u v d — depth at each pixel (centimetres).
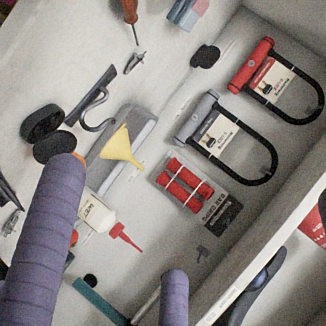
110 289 90.0
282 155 80.5
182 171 80.8
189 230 85.4
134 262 88.6
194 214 82.6
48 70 36.8
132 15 39.5
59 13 32.0
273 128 81.0
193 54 77.0
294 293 79.6
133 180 88.6
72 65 40.1
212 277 77.4
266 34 81.3
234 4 77.2
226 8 74.3
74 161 12.5
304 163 74.2
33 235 10.3
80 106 47.7
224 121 80.1
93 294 84.5
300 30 72.8
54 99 41.7
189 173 80.7
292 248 79.9
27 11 29.6
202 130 81.3
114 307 89.8
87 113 52.2
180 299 18.9
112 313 83.1
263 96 78.2
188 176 80.2
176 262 86.1
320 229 56.0
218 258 83.8
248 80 82.3
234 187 83.0
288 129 80.2
